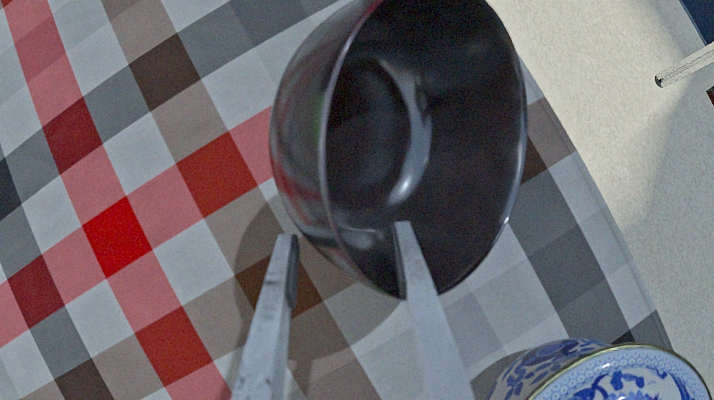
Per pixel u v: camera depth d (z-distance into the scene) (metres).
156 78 0.301
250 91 0.298
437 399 0.099
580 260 0.285
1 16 0.310
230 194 0.295
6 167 0.302
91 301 0.294
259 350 0.118
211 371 0.288
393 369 0.285
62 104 0.303
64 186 0.299
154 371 0.290
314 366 0.287
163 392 0.289
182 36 0.302
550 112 0.291
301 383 0.286
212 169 0.296
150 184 0.297
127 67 0.302
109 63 0.303
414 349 0.285
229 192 0.295
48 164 0.300
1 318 0.295
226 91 0.299
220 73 0.299
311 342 0.288
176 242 0.294
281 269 0.148
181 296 0.292
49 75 0.305
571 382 0.188
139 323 0.292
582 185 0.288
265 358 0.115
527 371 0.230
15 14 0.309
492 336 0.284
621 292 0.283
